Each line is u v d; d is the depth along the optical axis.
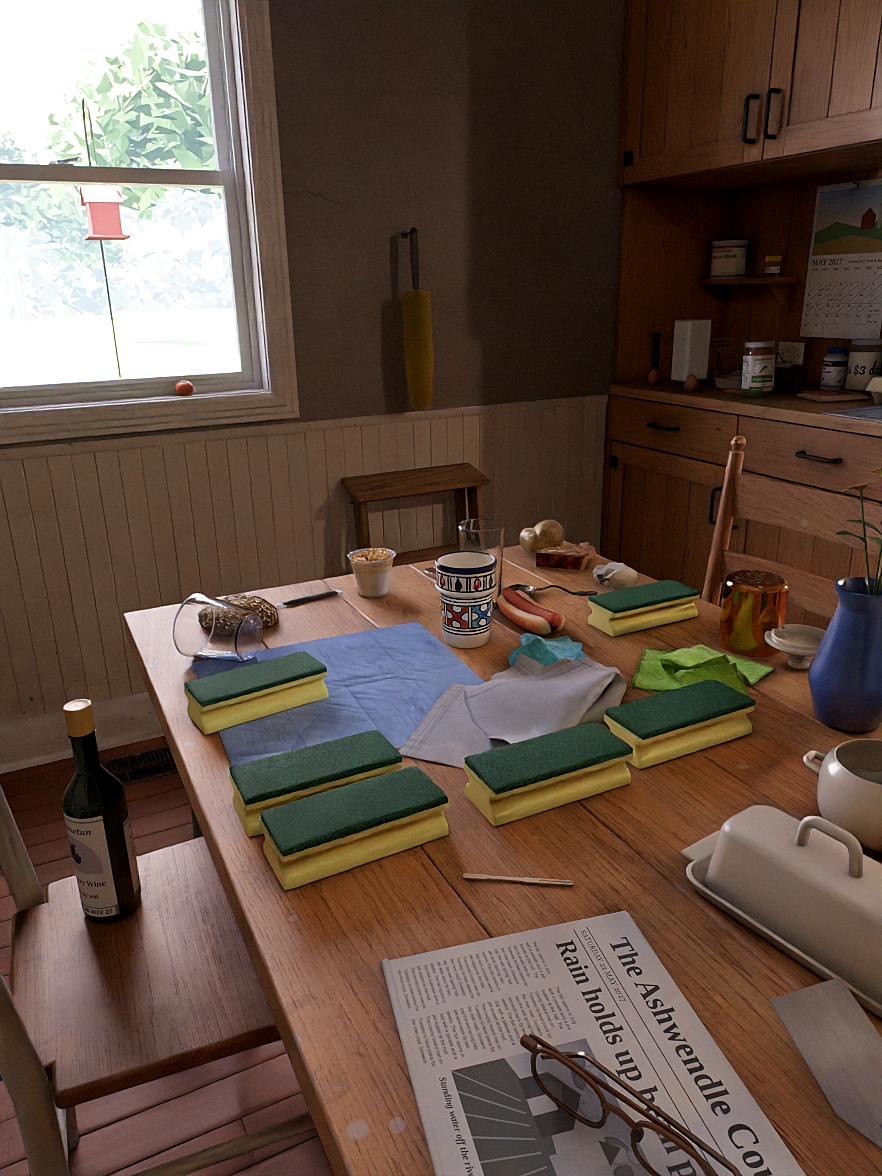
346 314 2.383
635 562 2.875
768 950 0.615
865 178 2.393
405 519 2.651
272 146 2.158
